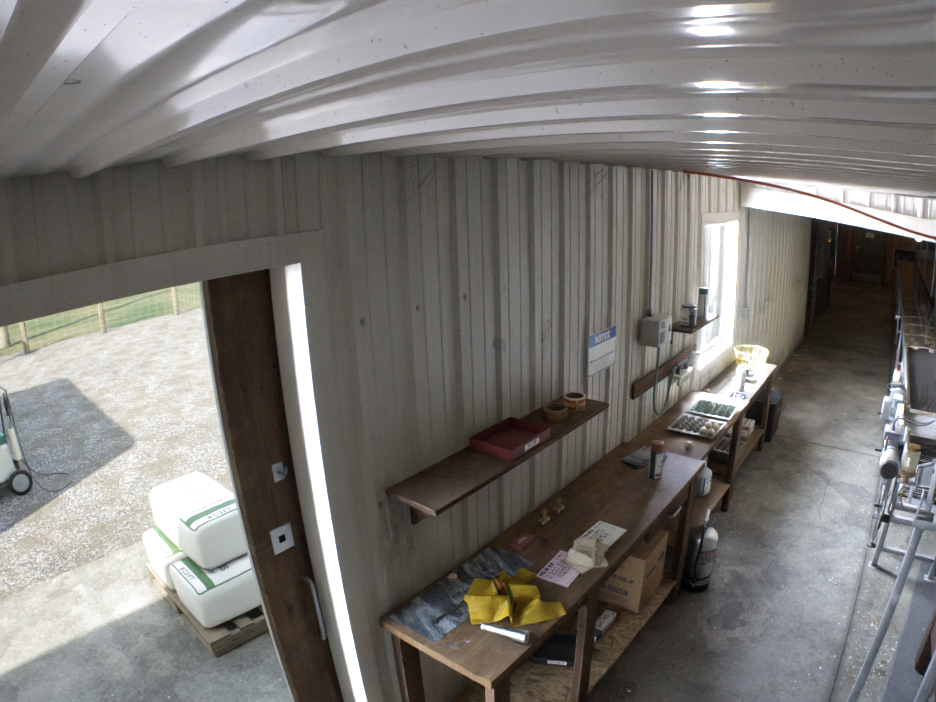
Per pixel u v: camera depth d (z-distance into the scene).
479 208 2.053
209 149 1.006
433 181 1.854
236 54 0.384
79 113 0.470
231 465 1.648
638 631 2.767
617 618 2.878
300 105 0.681
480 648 1.791
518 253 2.276
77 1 0.194
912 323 6.008
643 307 3.297
